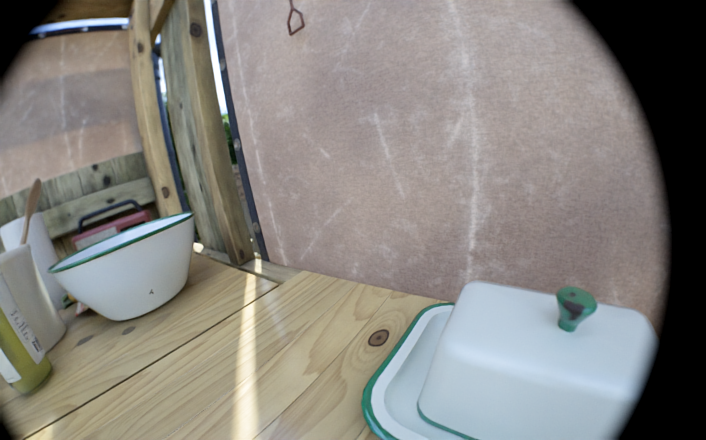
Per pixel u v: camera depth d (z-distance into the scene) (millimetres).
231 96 373
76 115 442
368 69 209
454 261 234
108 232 466
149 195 637
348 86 234
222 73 364
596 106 84
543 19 80
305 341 189
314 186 332
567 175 126
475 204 198
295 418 121
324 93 258
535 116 128
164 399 138
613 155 88
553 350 59
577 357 51
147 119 509
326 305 235
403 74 189
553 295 86
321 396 134
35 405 104
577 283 142
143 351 196
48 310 210
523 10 87
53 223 413
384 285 316
